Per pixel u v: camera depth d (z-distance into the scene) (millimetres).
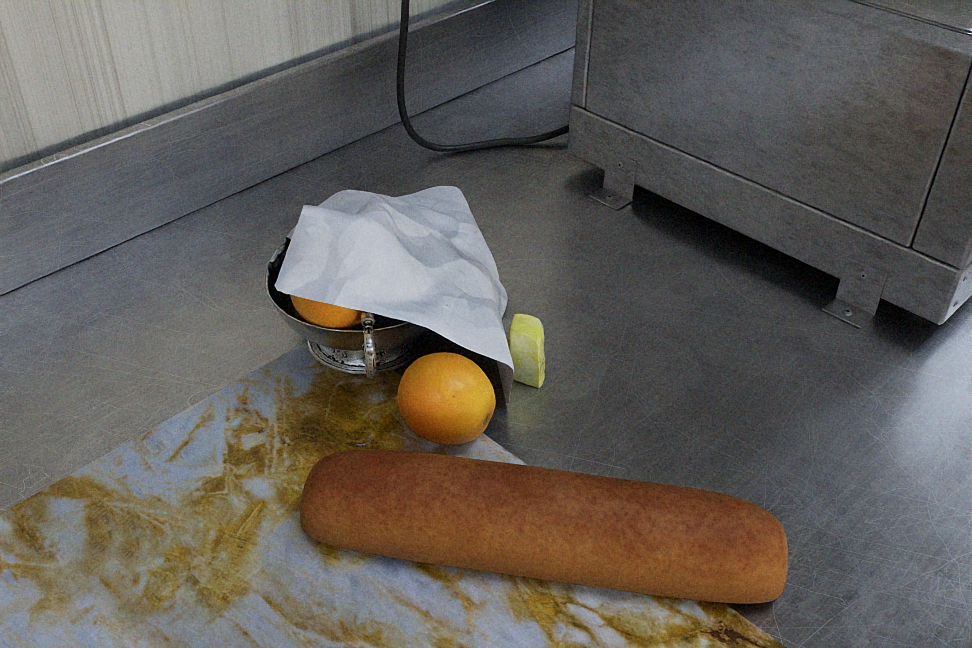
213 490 678
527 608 607
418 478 616
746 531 592
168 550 638
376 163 1030
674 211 965
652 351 801
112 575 622
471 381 682
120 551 637
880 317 839
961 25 722
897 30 720
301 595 613
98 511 662
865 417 744
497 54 1167
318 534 630
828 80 774
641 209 967
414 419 683
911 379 778
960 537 656
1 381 763
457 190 938
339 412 739
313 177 1007
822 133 798
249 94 938
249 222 940
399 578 623
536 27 1196
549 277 878
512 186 998
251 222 941
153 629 592
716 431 731
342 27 1023
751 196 874
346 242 699
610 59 918
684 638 592
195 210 954
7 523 653
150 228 925
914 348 808
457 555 612
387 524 611
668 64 875
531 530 598
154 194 911
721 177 888
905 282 804
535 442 719
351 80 1022
